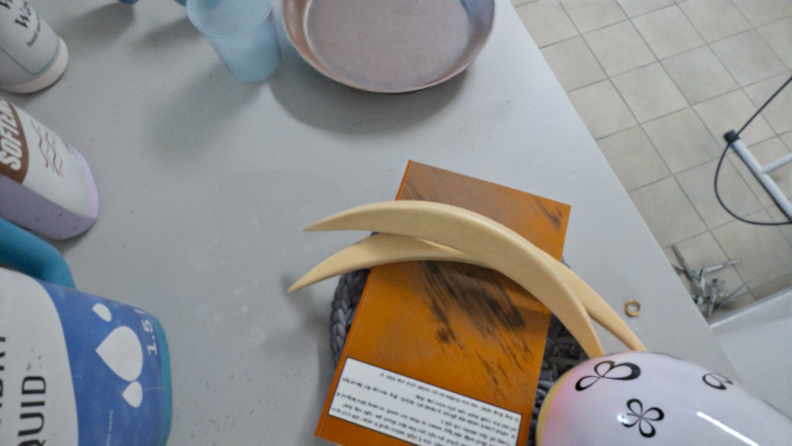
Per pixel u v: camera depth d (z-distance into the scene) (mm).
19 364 198
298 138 406
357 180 392
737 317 1191
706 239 1340
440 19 446
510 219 343
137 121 410
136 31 444
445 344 311
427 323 315
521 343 311
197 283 360
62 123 409
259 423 326
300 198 386
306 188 389
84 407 232
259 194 387
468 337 312
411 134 408
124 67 430
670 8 1636
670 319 354
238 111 415
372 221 319
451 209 303
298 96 421
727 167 1421
